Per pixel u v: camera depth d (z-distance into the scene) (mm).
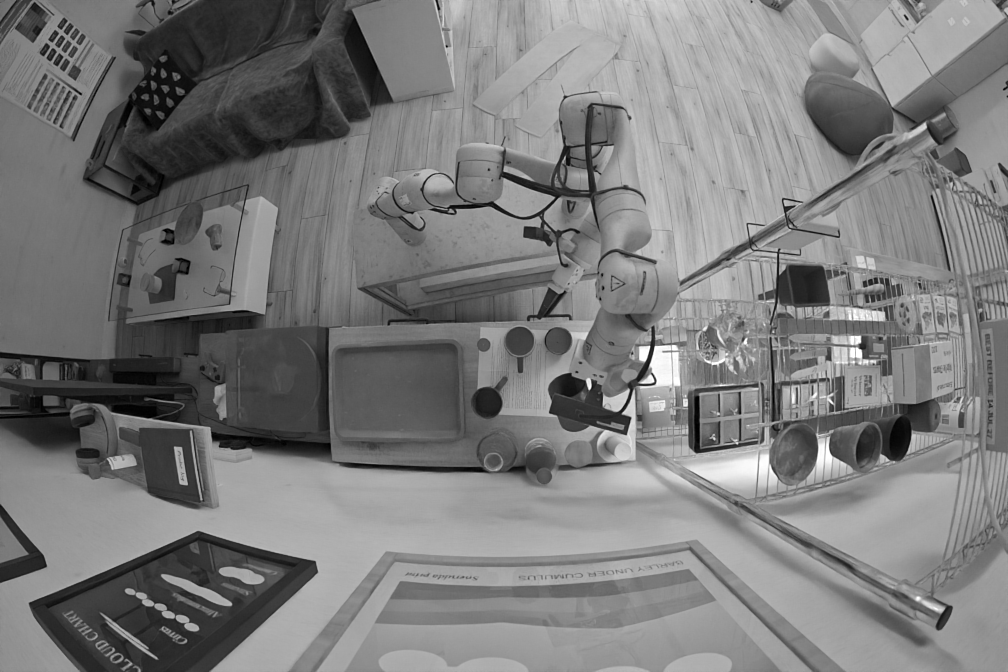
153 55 1098
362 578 408
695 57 1958
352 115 1814
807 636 224
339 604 338
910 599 166
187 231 1369
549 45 1928
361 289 1212
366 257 1198
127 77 1275
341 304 1795
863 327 561
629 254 424
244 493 662
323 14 1331
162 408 1185
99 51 853
